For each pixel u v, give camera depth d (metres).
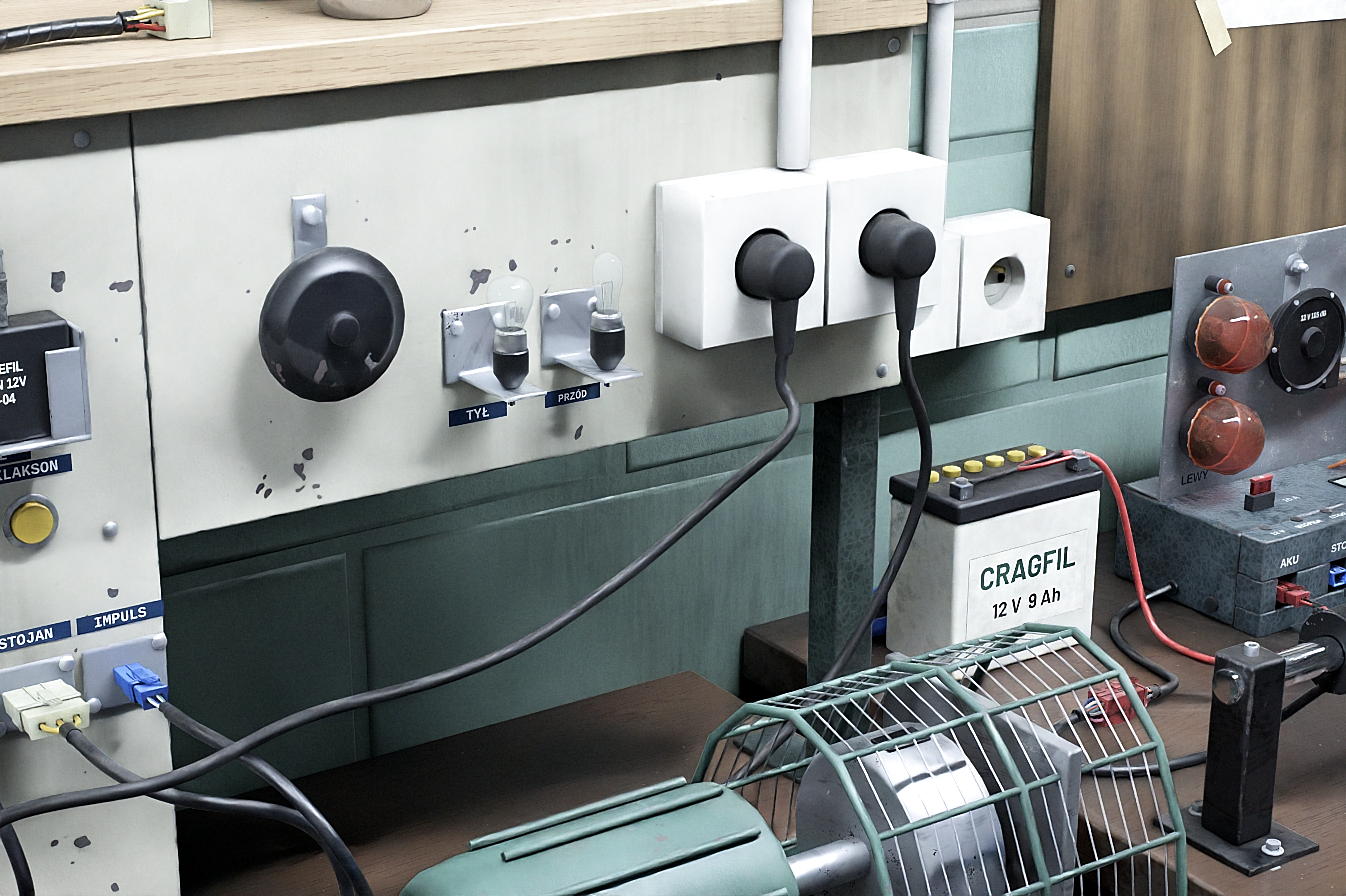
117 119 1.156
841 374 1.456
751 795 1.581
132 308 1.186
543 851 1.161
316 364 1.216
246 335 1.225
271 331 1.202
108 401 1.192
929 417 1.848
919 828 1.207
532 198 1.299
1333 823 1.506
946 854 1.243
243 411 1.236
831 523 1.519
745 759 1.631
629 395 1.371
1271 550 1.758
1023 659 1.734
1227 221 1.950
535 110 1.286
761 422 1.754
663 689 1.736
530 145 1.290
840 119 1.403
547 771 1.612
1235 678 1.435
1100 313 1.920
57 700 1.179
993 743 1.251
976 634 1.699
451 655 1.654
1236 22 1.893
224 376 1.224
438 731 1.664
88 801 1.087
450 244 1.278
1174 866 1.454
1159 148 1.884
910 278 1.372
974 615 1.693
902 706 1.357
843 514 1.512
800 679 1.742
